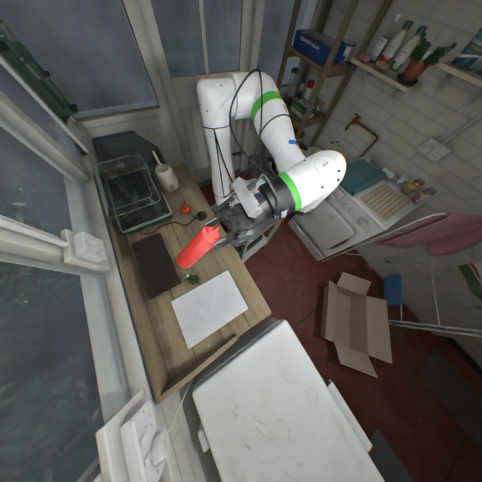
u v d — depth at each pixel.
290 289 1.582
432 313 1.443
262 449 0.516
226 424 0.533
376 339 1.247
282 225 1.918
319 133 1.616
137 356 0.517
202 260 0.768
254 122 0.530
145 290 0.683
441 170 1.026
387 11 0.940
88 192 0.777
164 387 0.506
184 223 0.848
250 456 0.507
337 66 1.114
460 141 0.916
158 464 0.349
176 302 0.673
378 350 1.210
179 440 0.503
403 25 0.913
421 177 1.121
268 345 0.647
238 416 0.545
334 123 1.466
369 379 1.316
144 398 0.447
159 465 0.358
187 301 0.679
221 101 0.483
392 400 1.269
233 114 0.537
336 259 1.787
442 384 1.348
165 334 0.620
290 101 1.539
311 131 1.701
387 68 0.944
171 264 0.710
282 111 0.475
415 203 1.120
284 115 0.475
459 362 1.443
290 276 1.642
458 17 0.768
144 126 1.199
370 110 1.203
